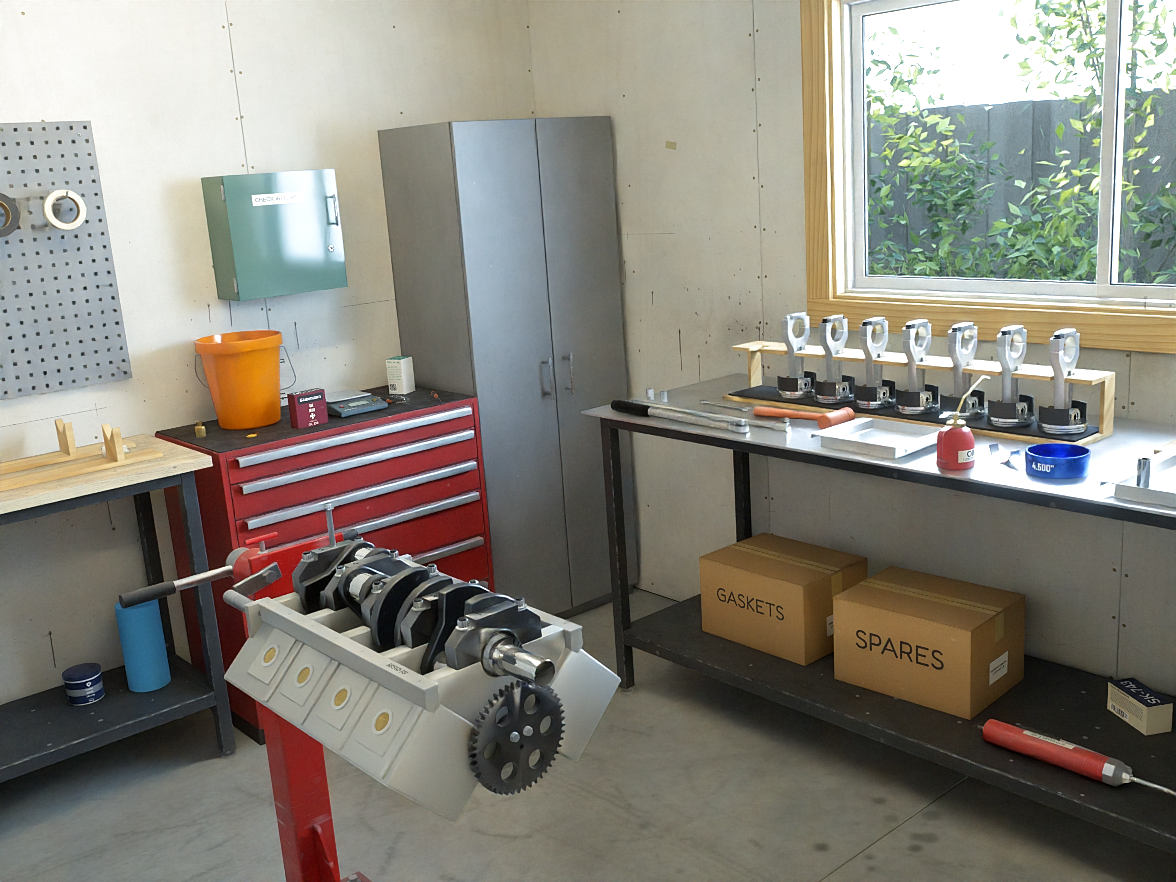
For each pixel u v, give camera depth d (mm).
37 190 3318
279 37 3749
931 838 2824
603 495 4337
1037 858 2718
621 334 4286
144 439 3541
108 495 3127
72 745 3155
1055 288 3115
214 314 3732
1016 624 3056
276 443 3407
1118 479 2354
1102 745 2766
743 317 3876
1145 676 3074
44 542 3484
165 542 3728
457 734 1738
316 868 2514
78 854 3013
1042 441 2771
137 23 3456
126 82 3459
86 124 3380
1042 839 2789
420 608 1839
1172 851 2405
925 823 2888
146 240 3560
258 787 3286
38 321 3367
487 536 3966
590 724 1919
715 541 4198
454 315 3895
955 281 3336
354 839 2993
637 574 4512
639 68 3998
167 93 3541
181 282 3648
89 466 3182
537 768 1832
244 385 3531
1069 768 2644
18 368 3349
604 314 4218
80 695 3368
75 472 3140
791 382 3359
